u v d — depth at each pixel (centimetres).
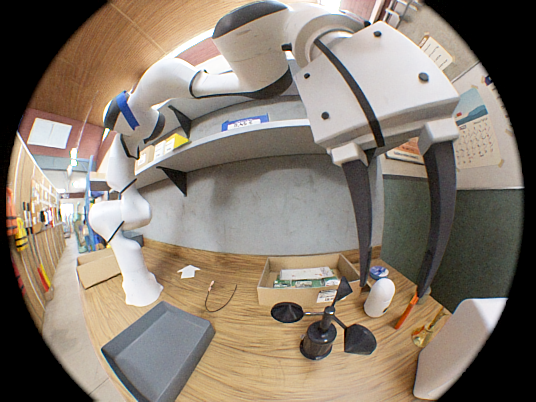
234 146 39.8
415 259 39.8
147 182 63.9
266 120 31.2
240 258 58.4
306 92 7.0
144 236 76.8
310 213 51.9
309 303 29.6
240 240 58.4
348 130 5.5
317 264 49.5
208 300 33.2
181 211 64.5
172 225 67.0
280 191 53.6
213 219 60.4
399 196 42.8
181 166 50.7
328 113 6.0
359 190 6.3
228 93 18.3
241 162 55.9
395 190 43.3
